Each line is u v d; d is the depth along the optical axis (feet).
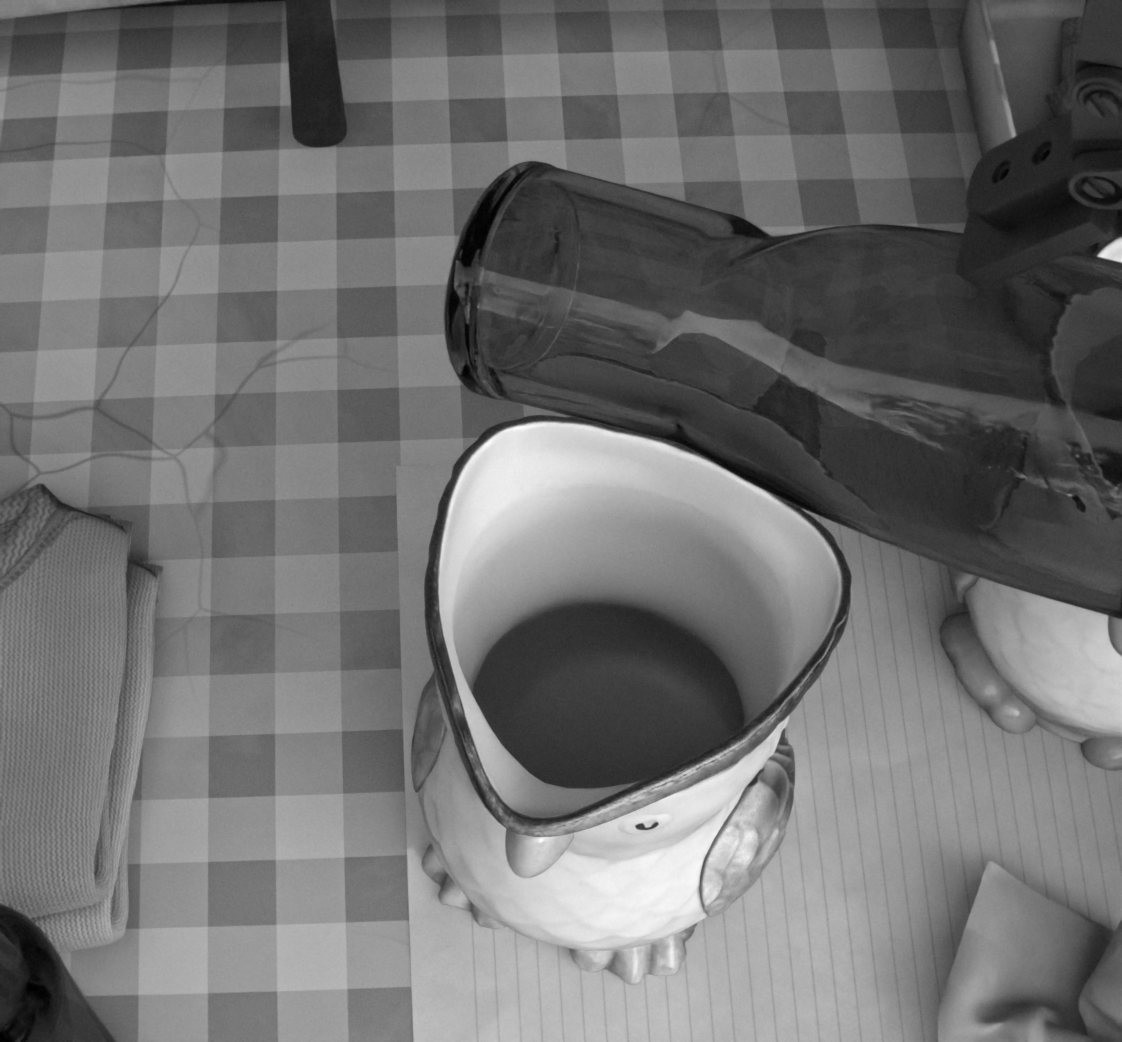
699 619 2.335
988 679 2.633
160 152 3.064
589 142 3.089
